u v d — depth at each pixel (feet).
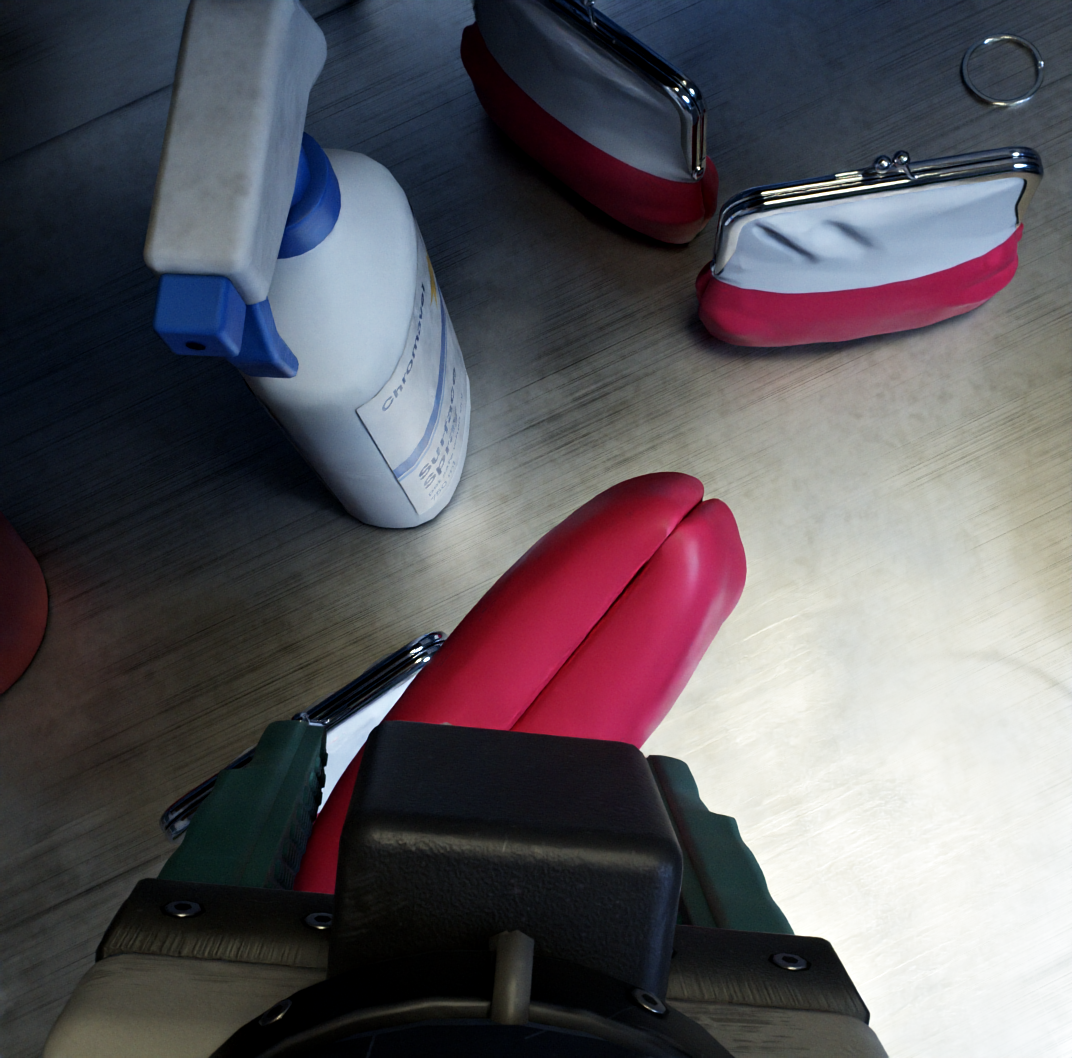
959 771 1.684
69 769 1.756
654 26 1.935
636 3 1.945
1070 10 1.900
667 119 1.600
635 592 0.795
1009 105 1.870
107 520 1.826
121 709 1.769
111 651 1.786
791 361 1.814
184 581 1.801
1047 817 1.665
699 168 1.680
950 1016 1.623
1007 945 1.636
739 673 1.728
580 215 1.879
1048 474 1.758
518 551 1.781
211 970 0.470
